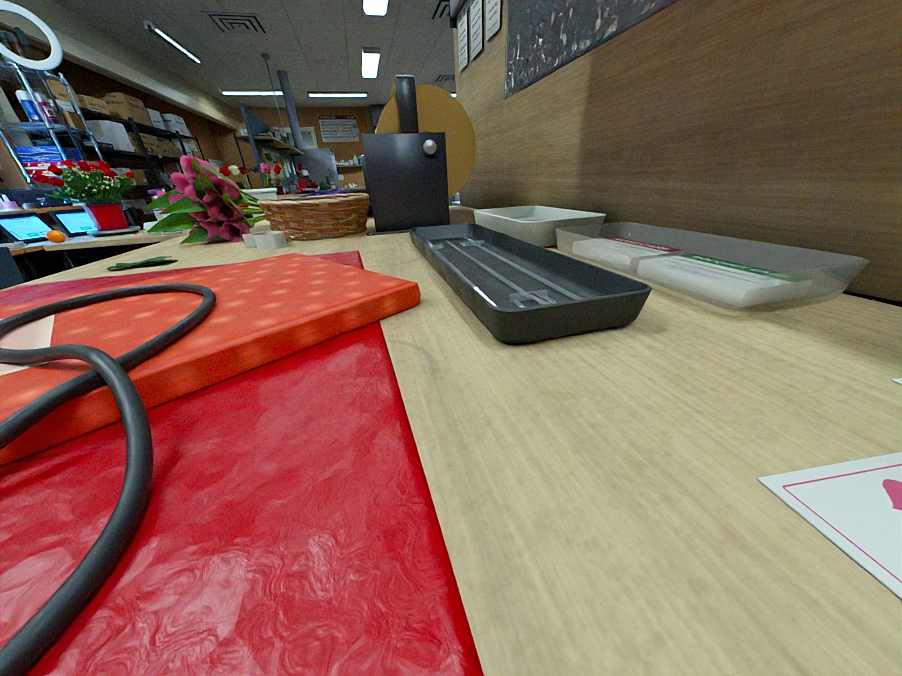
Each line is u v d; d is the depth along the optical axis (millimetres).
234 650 68
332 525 92
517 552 83
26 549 90
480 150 860
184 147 5302
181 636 70
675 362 159
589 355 169
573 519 90
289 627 71
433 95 539
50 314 215
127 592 79
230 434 128
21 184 2538
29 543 91
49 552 89
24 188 2555
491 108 753
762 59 256
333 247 494
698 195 322
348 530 90
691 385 142
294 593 77
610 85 407
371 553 84
